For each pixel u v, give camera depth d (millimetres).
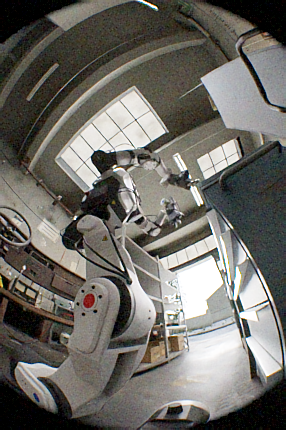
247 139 2417
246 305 310
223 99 644
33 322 1148
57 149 2612
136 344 192
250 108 457
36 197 2729
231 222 249
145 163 681
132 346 164
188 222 3809
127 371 123
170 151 2488
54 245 2675
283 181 185
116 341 202
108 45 1016
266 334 90
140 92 1959
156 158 700
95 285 201
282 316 57
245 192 266
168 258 4803
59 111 1770
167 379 390
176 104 2121
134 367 135
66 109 1778
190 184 748
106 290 191
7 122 1679
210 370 361
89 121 2379
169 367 680
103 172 673
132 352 166
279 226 153
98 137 2884
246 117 565
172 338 1445
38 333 973
